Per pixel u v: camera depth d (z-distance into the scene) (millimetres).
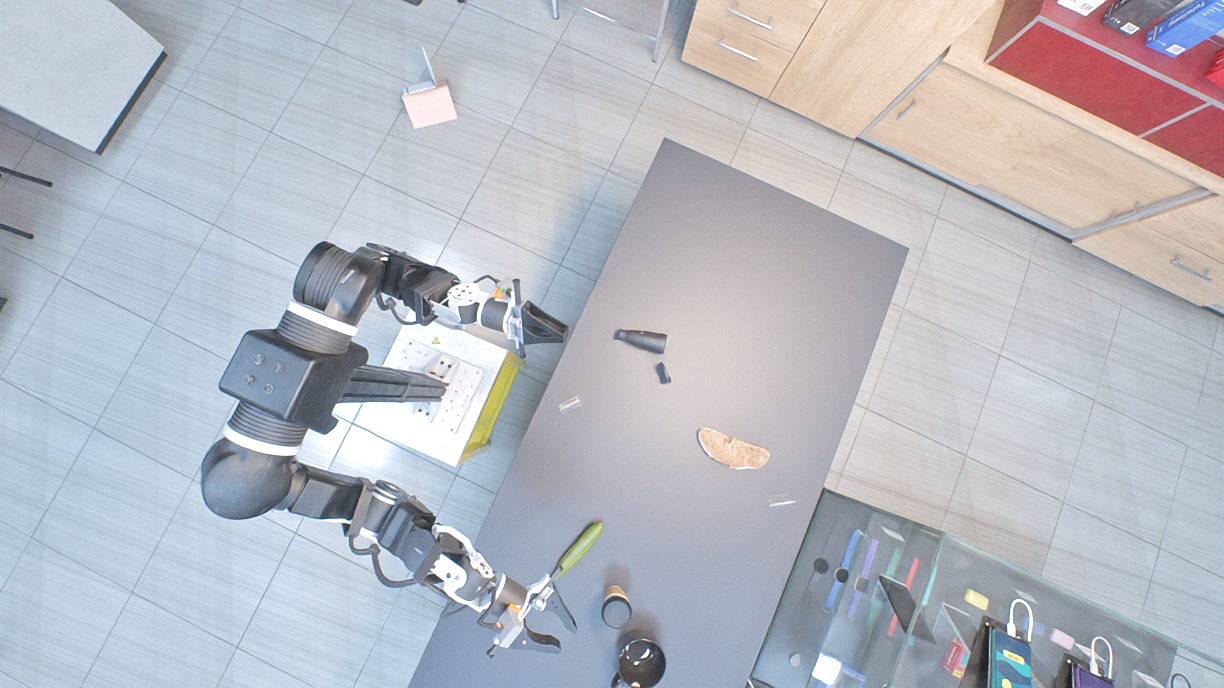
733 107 2060
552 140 2008
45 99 1635
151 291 1864
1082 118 1425
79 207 1899
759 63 1824
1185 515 1896
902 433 1899
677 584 1127
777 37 1678
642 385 1187
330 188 1947
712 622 1118
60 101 1677
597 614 1112
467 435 1377
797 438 1183
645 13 2106
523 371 1877
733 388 1194
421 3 2074
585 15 2094
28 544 1722
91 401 1800
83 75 1706
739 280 1231
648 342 1156
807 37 1624
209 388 1823
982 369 1946
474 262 1928
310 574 1748
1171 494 1905
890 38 1492
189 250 1892
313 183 1947
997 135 1667
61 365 1814
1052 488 1891
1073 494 1891
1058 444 1916
